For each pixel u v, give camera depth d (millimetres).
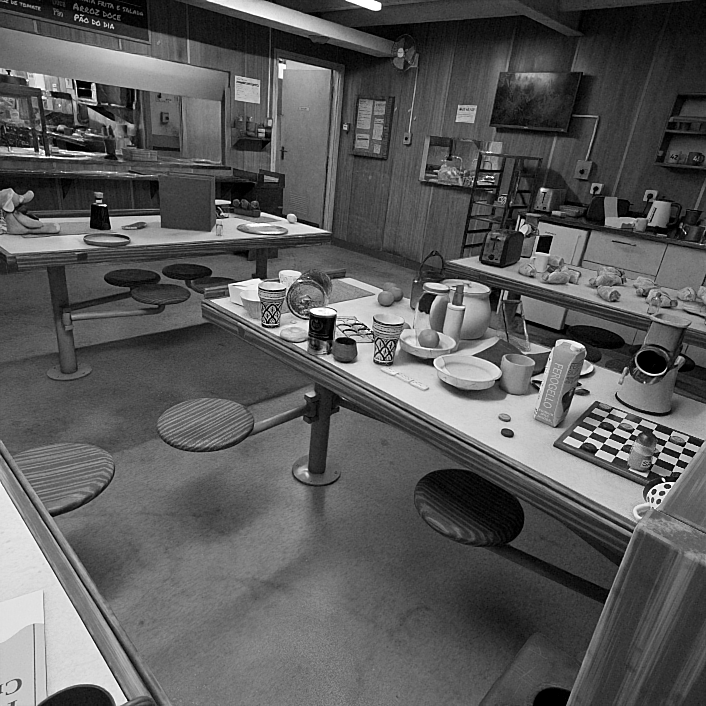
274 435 2421
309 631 1502
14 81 3981
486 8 4205
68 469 1370
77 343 3128
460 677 1424
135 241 2511
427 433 1191
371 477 2200
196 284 2973
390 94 5521
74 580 702
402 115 5471
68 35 3947
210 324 3638
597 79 4132
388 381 1364
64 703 493
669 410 1355
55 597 676
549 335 4177
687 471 220
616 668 201
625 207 3981
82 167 4307
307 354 1474
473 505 1401
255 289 1768
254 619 1520
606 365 2485
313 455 2129
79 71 4114
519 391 1361
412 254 5773
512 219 4697
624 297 2480
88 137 6511
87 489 1307
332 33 4637
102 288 4110
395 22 4816
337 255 6091
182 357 3097
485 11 4216
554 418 1213
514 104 4529
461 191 5176
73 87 7693
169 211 2832
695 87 3720
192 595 1575
